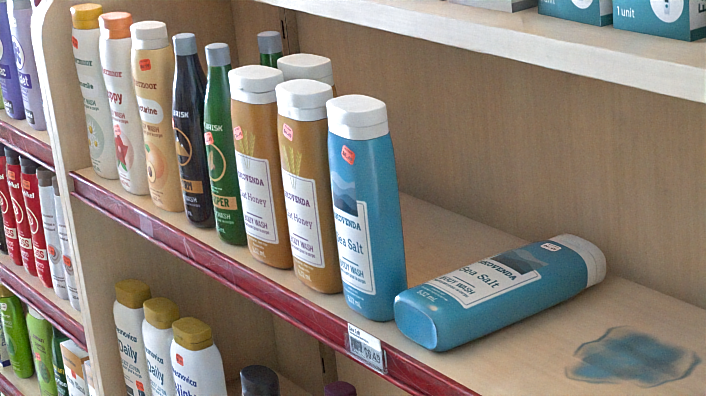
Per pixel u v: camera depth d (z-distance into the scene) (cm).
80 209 197.9
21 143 211.8
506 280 132.5
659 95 133.2
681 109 131.2
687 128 131.2
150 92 169.7
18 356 253.6
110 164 188.7
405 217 164.7
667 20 116.0
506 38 126.0
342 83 182.6
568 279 135.4
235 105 149.9
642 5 118.0
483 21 129.6
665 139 134.1
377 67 174.3
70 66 192.3
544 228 153.9
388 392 194.0
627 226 142.1
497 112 155.6
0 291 251.3
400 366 131.3
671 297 136.1
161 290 207.9
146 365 198.1
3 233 240.9
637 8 118.6
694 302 136.6
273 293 150.6
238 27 203.5
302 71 149.4
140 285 198.0
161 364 190.0
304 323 145.9
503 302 130.8
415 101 169.1
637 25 119.1
